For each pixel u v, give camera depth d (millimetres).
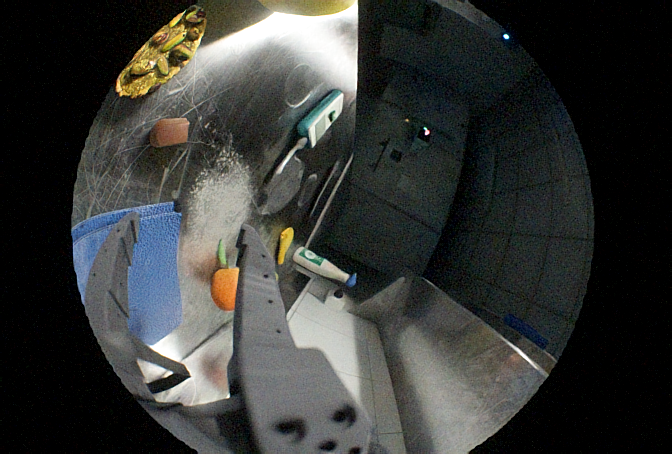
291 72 134
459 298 626
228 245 212
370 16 856
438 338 291
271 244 387
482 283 1260
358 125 2152
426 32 745
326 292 836
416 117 2062
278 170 229
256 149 176
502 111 1205
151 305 71
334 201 1021
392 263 2146
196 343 171
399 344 427
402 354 376
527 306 501
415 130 2076
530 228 747
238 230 224
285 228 434
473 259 1605
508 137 1169
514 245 948
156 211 74
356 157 2165
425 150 2072
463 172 2577
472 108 2035
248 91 106
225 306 170
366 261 2175
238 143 142
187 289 141
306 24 79
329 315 626
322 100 232
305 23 76
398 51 1762
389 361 405
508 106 990
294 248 642
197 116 76
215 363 170
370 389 284
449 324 286
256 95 119
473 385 103
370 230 2166
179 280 125
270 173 238
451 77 1674
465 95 1857
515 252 906
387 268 2152
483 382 89
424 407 151
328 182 566
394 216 2136
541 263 500
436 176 2067
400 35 1301
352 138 642
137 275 56
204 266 169
